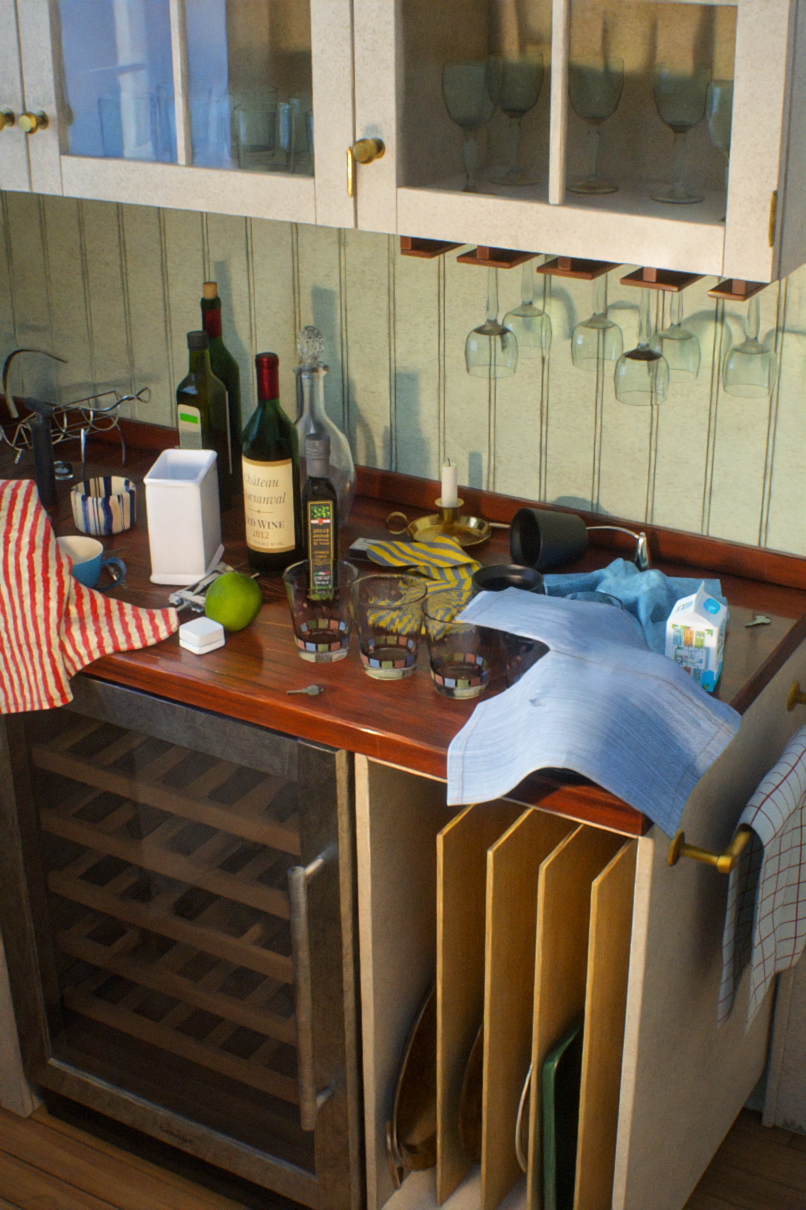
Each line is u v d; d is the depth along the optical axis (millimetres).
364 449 2487
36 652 2069
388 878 2049
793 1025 2458
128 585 2202
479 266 2270
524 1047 2196
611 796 1726
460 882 2063
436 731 1852
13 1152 2502
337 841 1967
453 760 1805
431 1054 2269
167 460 2249
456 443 2399
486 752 1792
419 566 2236
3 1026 2501
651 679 1773
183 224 2502
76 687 2103
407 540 2346
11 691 2116
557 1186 2185
